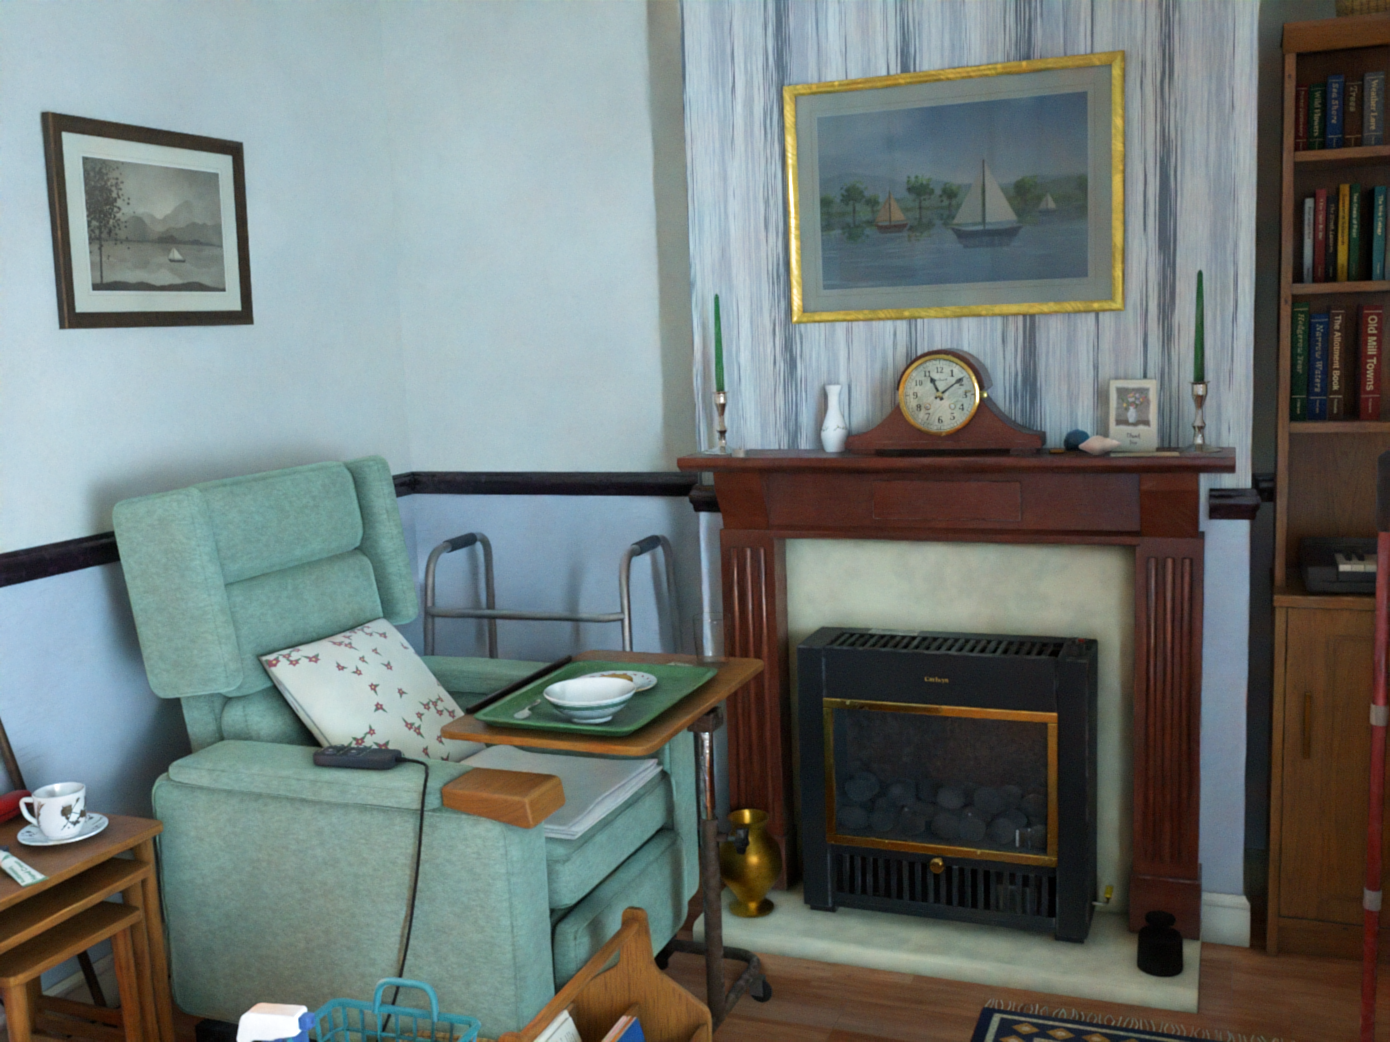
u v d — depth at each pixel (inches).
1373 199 106.60
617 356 139.26
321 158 134.93
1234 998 104.65
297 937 92.06
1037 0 108.72
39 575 103.22
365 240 142.01
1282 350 107.07
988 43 110.63
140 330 112.96
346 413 139.48
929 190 113.67
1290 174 104.99
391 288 146.54
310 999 92.41
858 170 115.59
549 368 142.39
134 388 112.45
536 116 138.67
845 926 116.22
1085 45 107.88
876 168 114.99
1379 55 108.89
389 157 145.76
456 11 140.30
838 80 114.56
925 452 113.74
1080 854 109.17
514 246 141.81
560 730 88.56
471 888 85.95
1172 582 107.43
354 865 89.37
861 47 114.51
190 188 116.91
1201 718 110.54
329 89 135.91
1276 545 109.37
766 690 121.90
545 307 141.51
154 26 113.75
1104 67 106.91
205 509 95.79
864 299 117.36
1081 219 109.57
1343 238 106.87
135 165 110.93
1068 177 109.37
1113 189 108.04
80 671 107.60
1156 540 107.71
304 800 90.65
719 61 119.31
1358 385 109.40
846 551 120.89
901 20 112.95
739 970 112.76
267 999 93.89
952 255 113.91
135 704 113.10
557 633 146.78
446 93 142.14
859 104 114.58
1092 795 111.46
